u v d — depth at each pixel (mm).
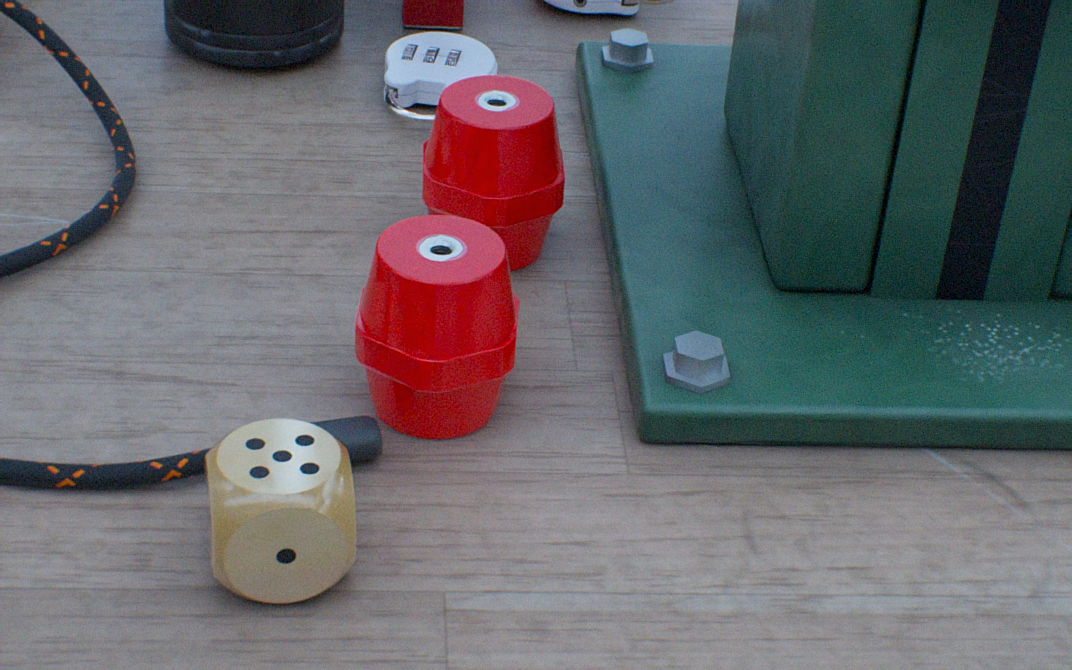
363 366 467
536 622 425
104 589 424
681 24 679
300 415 480
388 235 465
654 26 676
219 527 409
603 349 512
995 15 475
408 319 455
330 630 418
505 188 520
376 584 431
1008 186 503
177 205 557
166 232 545
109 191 548
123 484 449
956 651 426
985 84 486
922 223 507
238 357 498
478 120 516
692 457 477
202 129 594
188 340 503
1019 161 499
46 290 517
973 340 506
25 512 443
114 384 485
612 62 620
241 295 521
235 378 490
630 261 526
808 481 472
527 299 529
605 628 425
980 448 488
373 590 429
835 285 516
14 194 556
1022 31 478
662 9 688
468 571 437
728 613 431
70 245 529
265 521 408
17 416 472
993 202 505
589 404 492
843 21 474
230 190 566
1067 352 504
